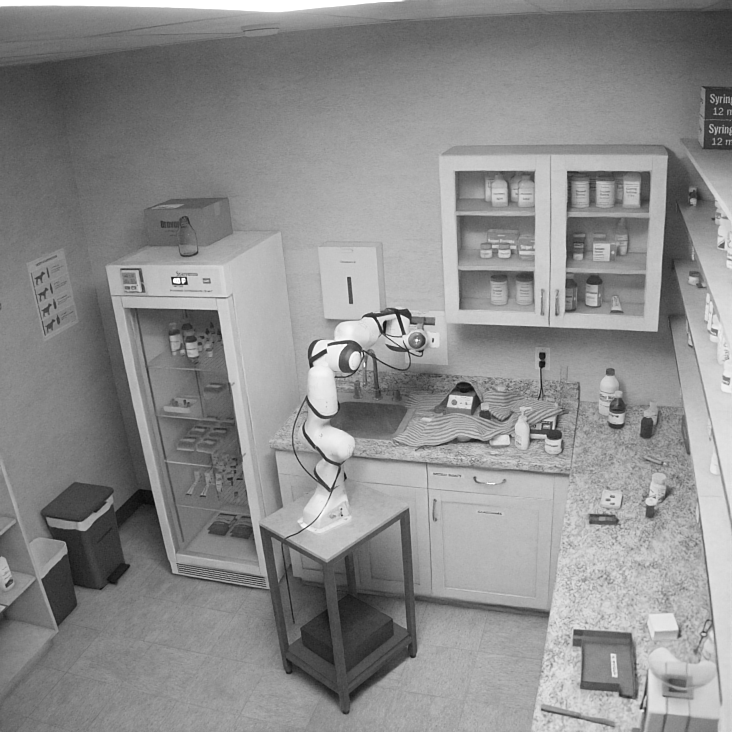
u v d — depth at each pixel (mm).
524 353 3628
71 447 4063
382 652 3218
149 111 3679
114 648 3519
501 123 3237
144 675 3346
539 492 3208
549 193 2977
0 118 3387
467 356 3719
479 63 3162
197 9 1582
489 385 3719
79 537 3783
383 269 3653
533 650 3357
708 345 2310
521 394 3689
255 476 3574
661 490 2760
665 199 2855
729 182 2056
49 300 3831
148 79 3613
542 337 3570
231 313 3263
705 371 2134
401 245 3590
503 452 3226
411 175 3443
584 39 3002
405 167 3436
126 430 4548
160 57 3550
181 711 3137
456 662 3328
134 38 2527
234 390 3394
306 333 3924
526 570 3396
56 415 3932
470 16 2984
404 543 3120
